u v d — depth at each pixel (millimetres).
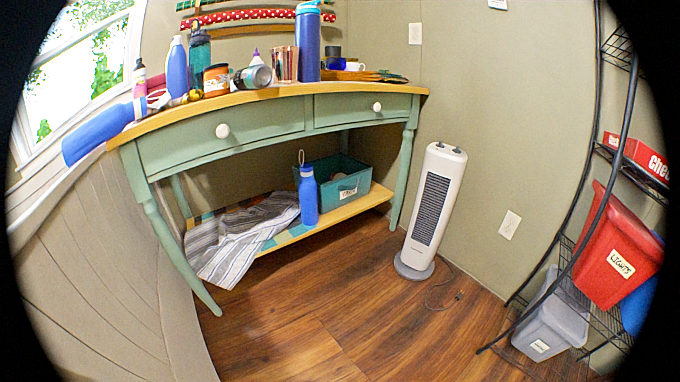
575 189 335
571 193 354
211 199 982
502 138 569
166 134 343
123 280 232
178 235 844
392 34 766
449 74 649
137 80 314
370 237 1111
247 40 719
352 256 998
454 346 555
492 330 564
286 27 773
